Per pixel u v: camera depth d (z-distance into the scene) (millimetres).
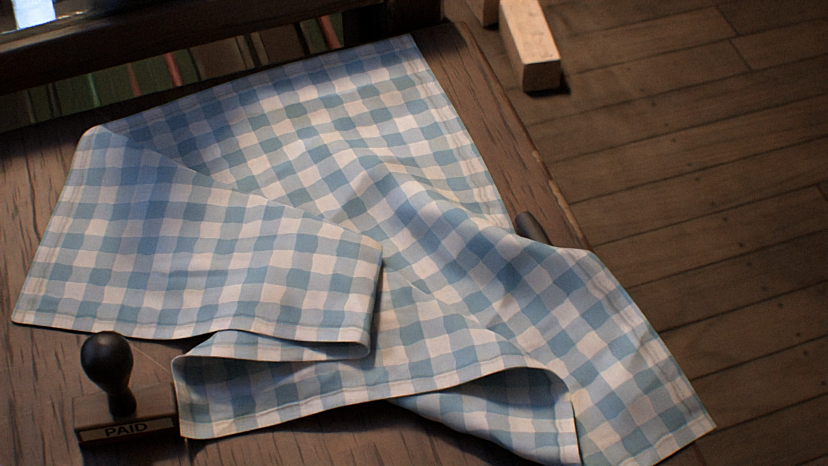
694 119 2052
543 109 2073
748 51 2155
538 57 2061
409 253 695
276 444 623
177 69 1463
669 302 1819
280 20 789
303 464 615
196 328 658
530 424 615
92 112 774
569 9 2231
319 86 781
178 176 718
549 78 2084
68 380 649
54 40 746
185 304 673
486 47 2171
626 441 615
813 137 2022
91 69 769
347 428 628
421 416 631
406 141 749
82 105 1445
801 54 2149
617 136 2031
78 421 613
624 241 1893
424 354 642
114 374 583
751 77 2113
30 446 623
